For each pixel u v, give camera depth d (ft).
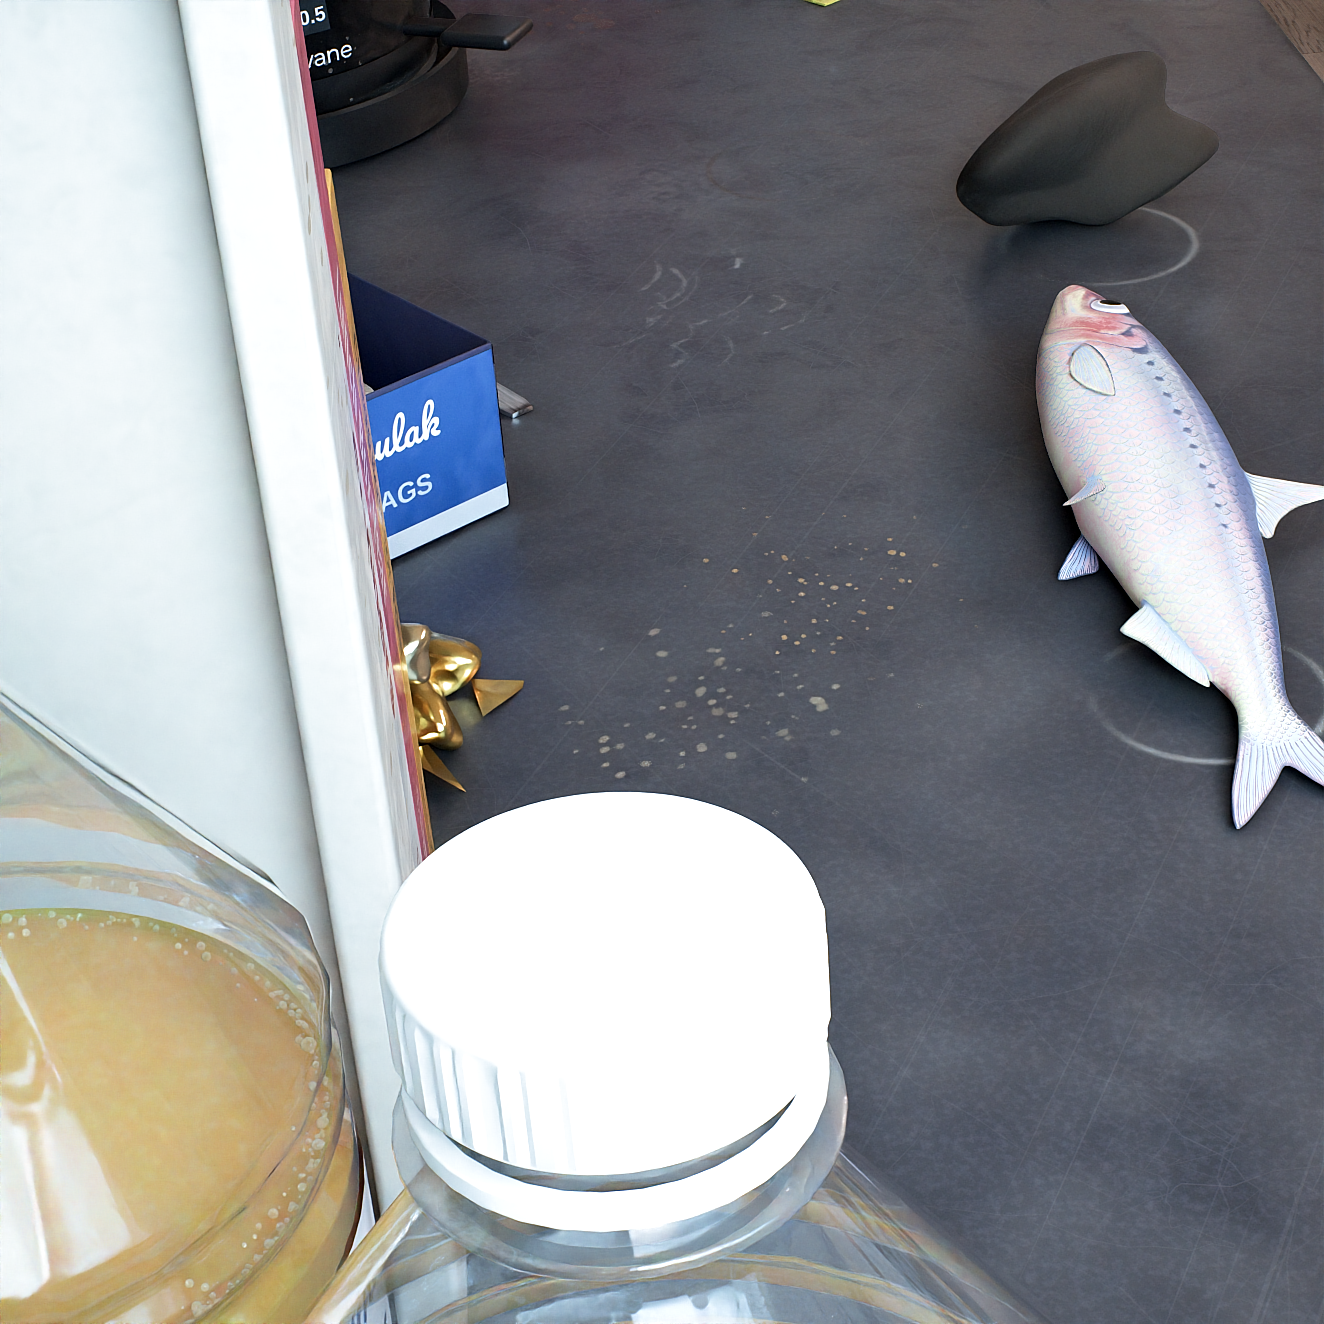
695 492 2.737
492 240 3.283
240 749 1.570
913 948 2.116
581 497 2.744
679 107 3.598
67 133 1.369
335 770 1.536
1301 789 2.254
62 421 1.452
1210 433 2.594
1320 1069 1.971
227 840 1.603
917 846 2.224
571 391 2.939
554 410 2.905
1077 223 3.211
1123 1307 1.793
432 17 3.657
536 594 2.593
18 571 1.498
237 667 1.541
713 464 2.782
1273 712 2.303
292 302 1.384
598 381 2.954
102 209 1.392
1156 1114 1.943
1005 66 3.642
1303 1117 1.930
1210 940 2.100
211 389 1.449
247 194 1.352
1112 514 2.494
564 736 2.391
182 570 1.506
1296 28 11.908
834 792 2.294
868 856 2.217
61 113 1.363
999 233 3.202
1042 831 2.230
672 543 2.656
